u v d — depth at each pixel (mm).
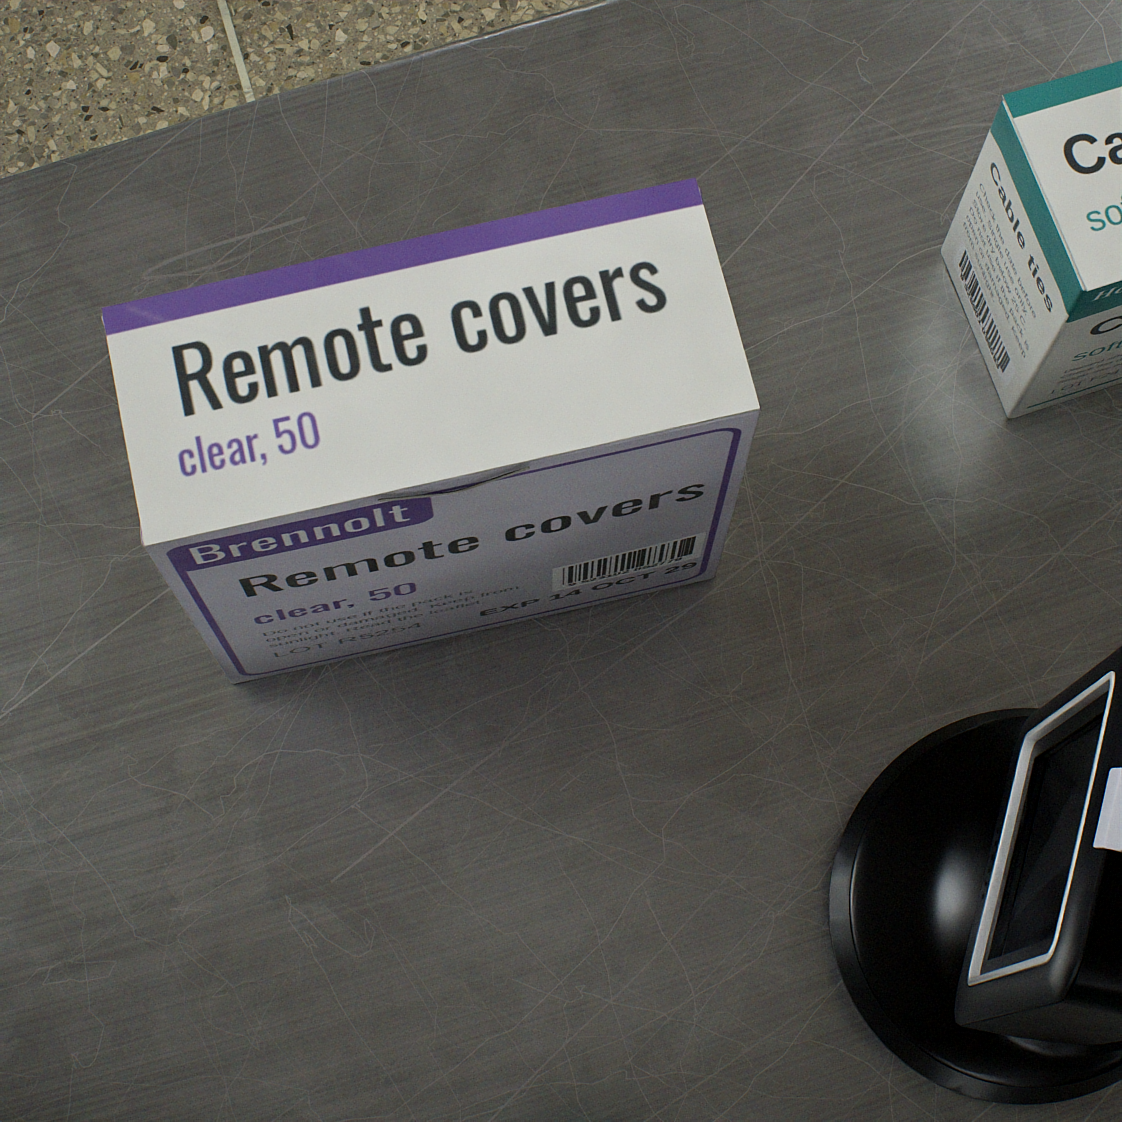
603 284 451
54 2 1594
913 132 607
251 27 1590
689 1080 527
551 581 528
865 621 564
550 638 561
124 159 599
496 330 447
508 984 533
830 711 556
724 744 553
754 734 554
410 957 535
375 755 550
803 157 603
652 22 615
